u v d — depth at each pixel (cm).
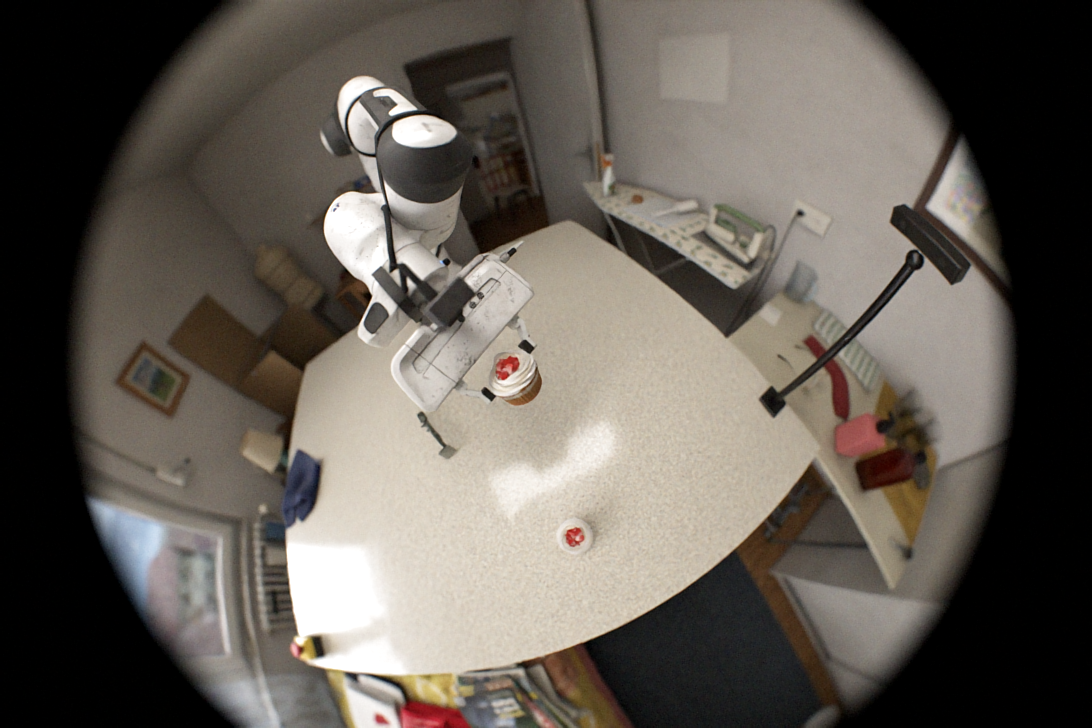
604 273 76.6
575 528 35.1
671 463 41.5
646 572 31.2
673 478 39.8
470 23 71.4
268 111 51.0
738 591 61.7
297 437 65.2
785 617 42.7
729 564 71.3
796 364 50.4
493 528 41.3
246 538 45.0
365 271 21.3
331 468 55.1
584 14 46.9
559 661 39.7
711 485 36.8
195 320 52.5
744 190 66.6
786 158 42.8
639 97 77.0
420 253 22.8
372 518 45.1
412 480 49.8
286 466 78.1
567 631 27.3
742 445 39.0
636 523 36.9
